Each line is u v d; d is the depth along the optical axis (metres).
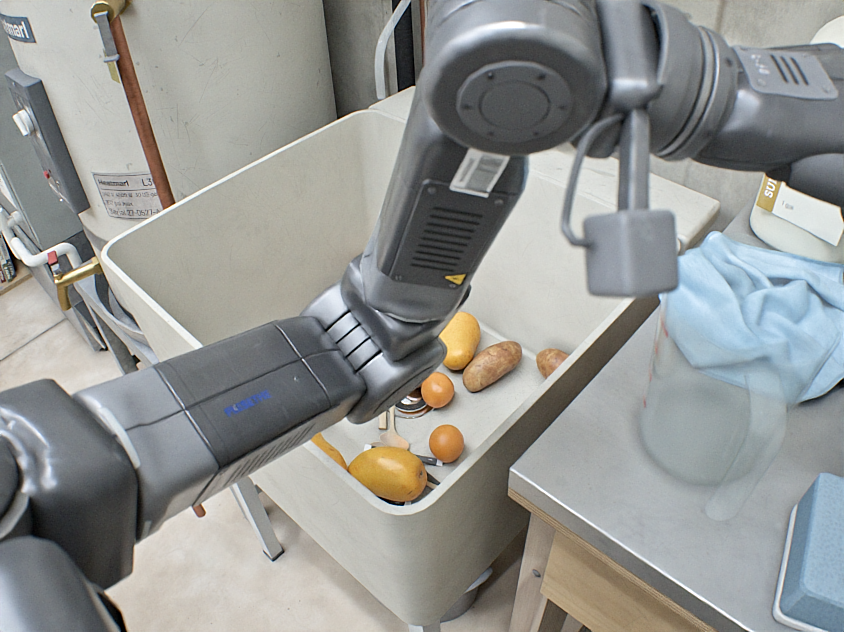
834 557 0.351
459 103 0.227
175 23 0.801
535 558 0.589
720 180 0.842
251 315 1.016
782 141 0.236
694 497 0.447
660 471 0.466
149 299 0.696
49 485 0.252
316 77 1.040
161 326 0.709
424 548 0.559
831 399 0.502
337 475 0.526
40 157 0.996
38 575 0.166
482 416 0.947
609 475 0.466
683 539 0.424
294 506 0.782
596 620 0.534
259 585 1.321
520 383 0.990
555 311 0.946
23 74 0.884
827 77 0.238
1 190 1.575
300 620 1.263
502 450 0.572
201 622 1.259
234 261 0.946
